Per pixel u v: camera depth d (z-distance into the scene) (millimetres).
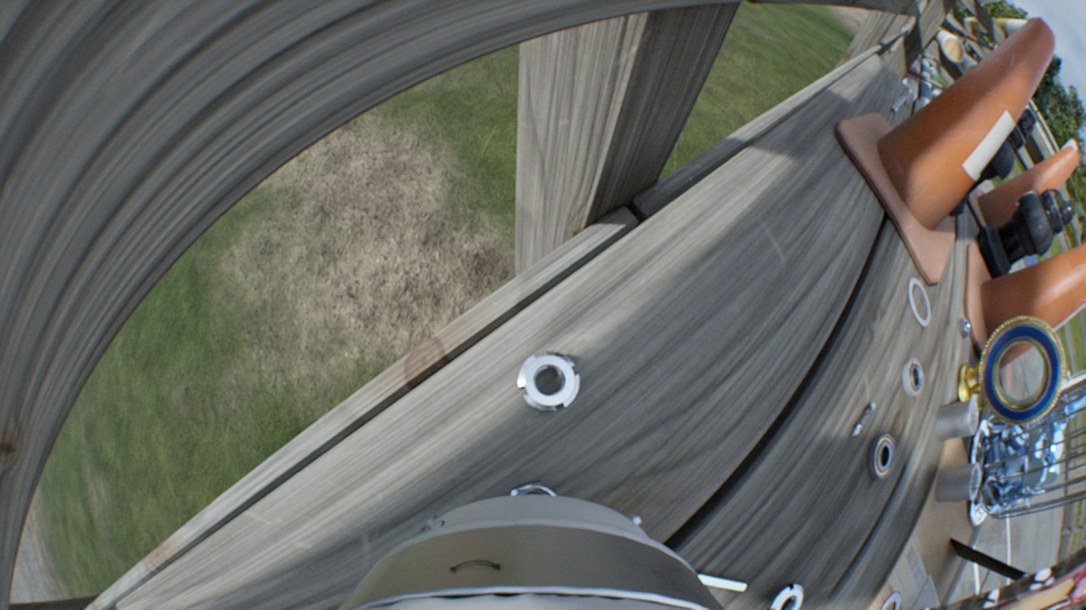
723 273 199
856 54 1029
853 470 158
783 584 133
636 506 153
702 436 166
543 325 182
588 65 213
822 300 198
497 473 156
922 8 1512
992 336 138
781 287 199
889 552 131
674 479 158
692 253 202
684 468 160
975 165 140
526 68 269
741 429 168
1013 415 104
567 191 343
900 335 194
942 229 235
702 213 212
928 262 211
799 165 241
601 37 187
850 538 140
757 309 192
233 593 109
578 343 180
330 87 67
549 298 187
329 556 132
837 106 294
